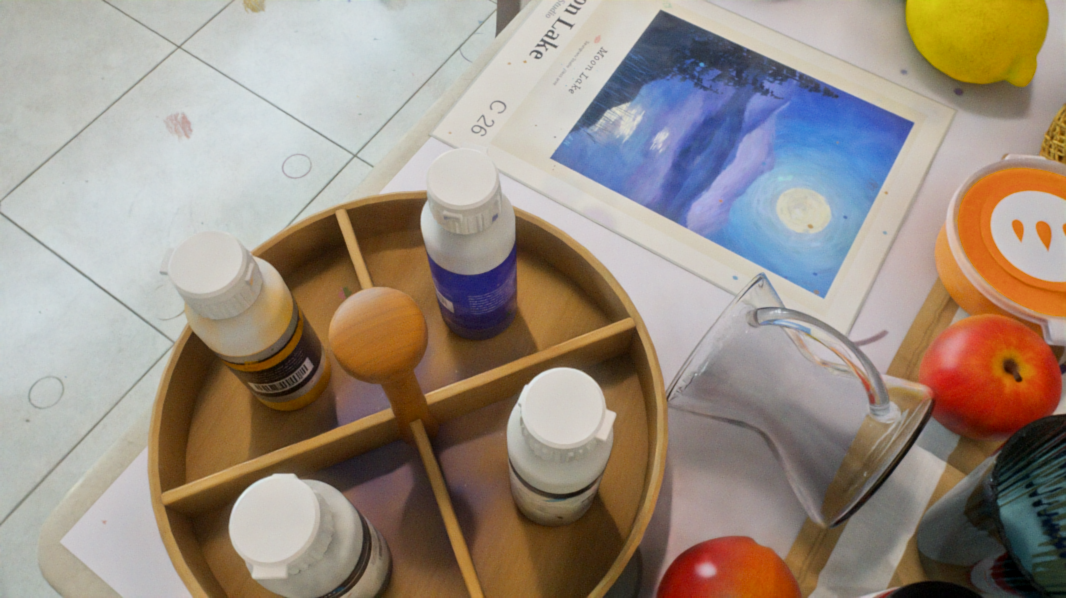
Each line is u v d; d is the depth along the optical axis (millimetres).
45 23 1565
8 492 1171
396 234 480
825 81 559
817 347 473
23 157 1428
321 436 388
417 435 387
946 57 529
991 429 404
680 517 430
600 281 436
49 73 1510
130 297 1308
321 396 436
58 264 1334
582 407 297
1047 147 509
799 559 420
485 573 396
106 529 427
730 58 568
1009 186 477
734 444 448
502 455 422
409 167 528
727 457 445
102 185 1402
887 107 549
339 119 1465
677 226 508
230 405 433
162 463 390
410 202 453
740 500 434
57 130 1453
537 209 514
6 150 1434
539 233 449
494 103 551
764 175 525
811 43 575
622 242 504
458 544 365
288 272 465
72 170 1416
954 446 445
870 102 551
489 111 548
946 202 517
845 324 479
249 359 361
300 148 1437
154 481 379
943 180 524
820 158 531
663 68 564
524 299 461
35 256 1341
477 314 416
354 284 465
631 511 409
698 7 589
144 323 1288
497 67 564
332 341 305
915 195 519
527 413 296
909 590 339
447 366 443
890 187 521
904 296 488
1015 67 516
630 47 572
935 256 496
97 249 1347
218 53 1532
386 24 1565
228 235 329
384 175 526
